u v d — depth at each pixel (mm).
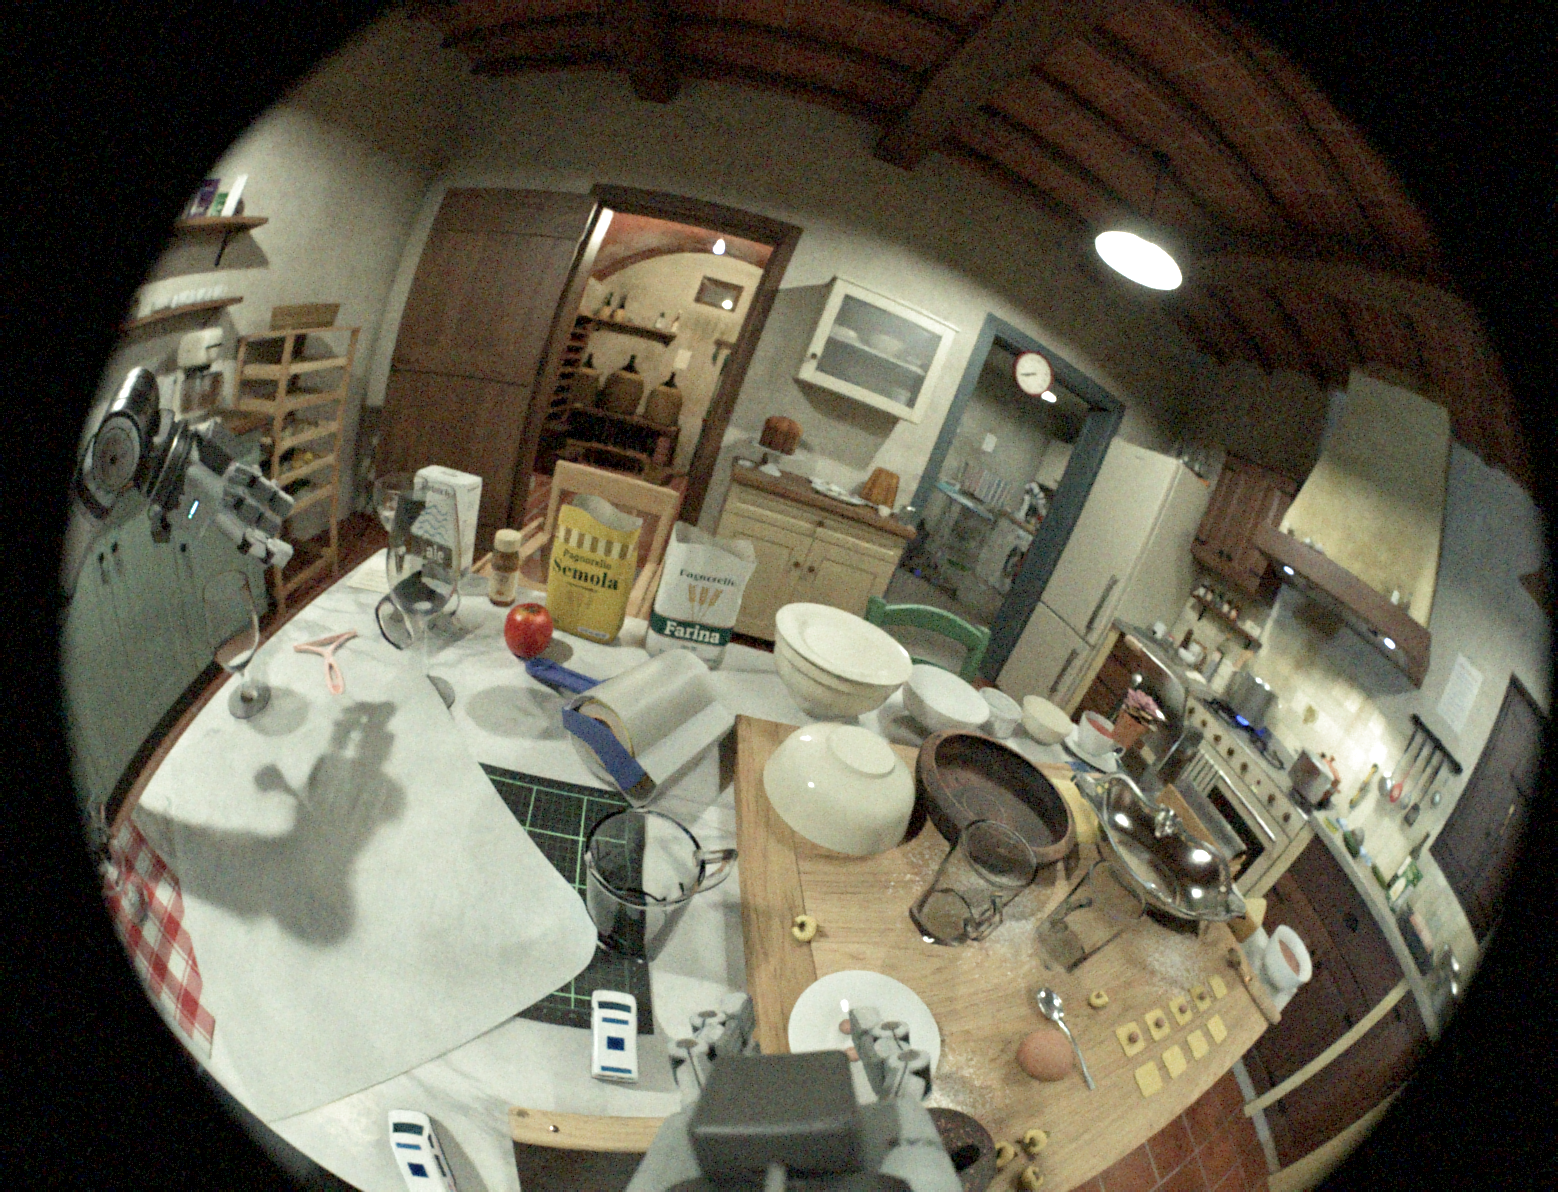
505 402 2080
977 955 384
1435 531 622
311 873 208
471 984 225
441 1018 191
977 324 2281
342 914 203
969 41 632
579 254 1845
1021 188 1690
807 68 1195
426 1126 106
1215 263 1158
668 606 639
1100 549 2575
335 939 183
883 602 1192
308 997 128
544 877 335
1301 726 1544
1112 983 370
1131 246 1164
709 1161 51
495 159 1390
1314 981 698
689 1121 57
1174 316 2183
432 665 476
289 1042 85
